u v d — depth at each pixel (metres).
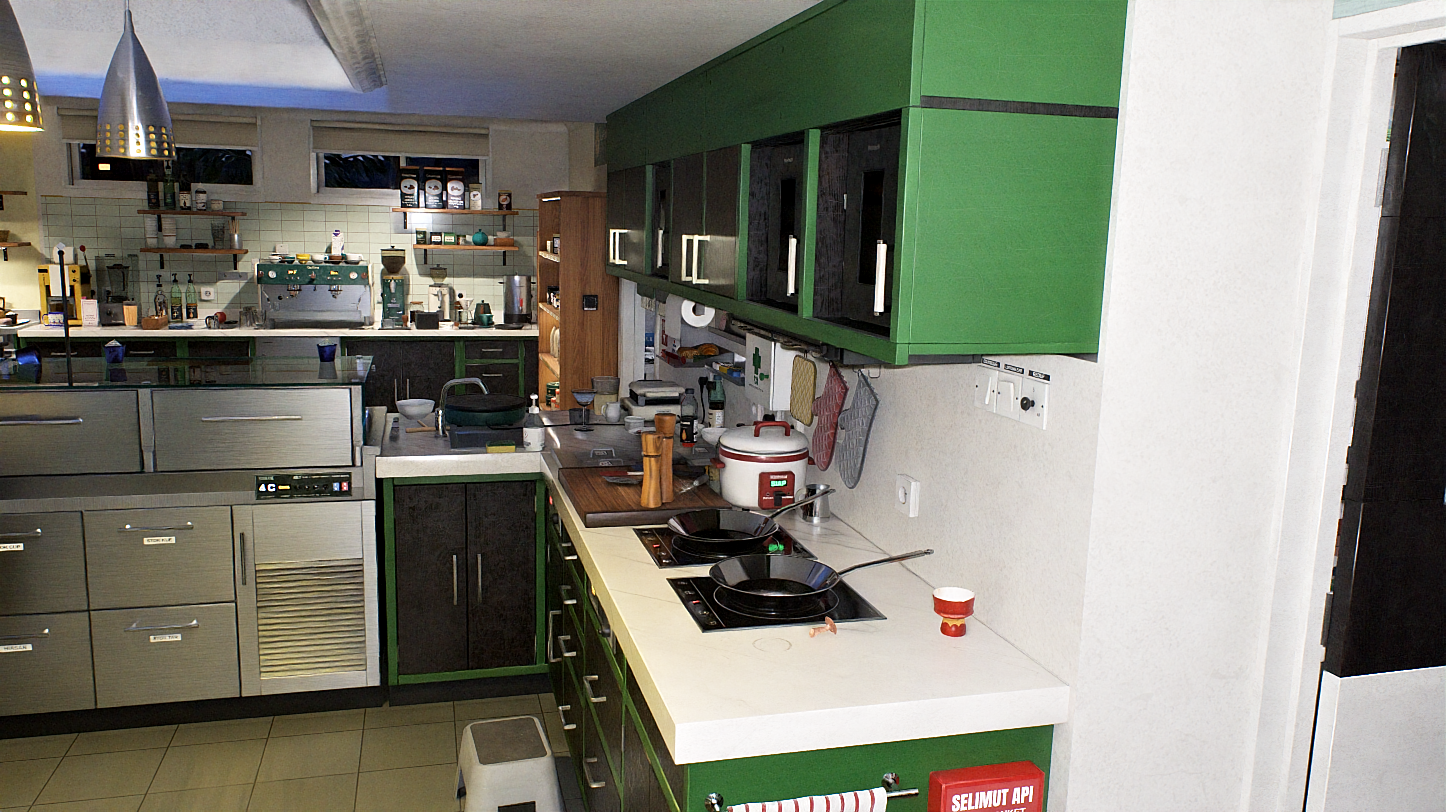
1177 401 1.879
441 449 3.769
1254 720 2.027
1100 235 1.808
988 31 1.697
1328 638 2.014
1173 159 1.797
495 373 7.838
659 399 4.391
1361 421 1.935
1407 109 1.833
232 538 3.578
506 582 3.840
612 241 4.132
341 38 2.373
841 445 2.801
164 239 7.572
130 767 3.393
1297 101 1.840
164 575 3.539
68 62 3.164
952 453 2.362
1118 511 1.885
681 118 3.147
